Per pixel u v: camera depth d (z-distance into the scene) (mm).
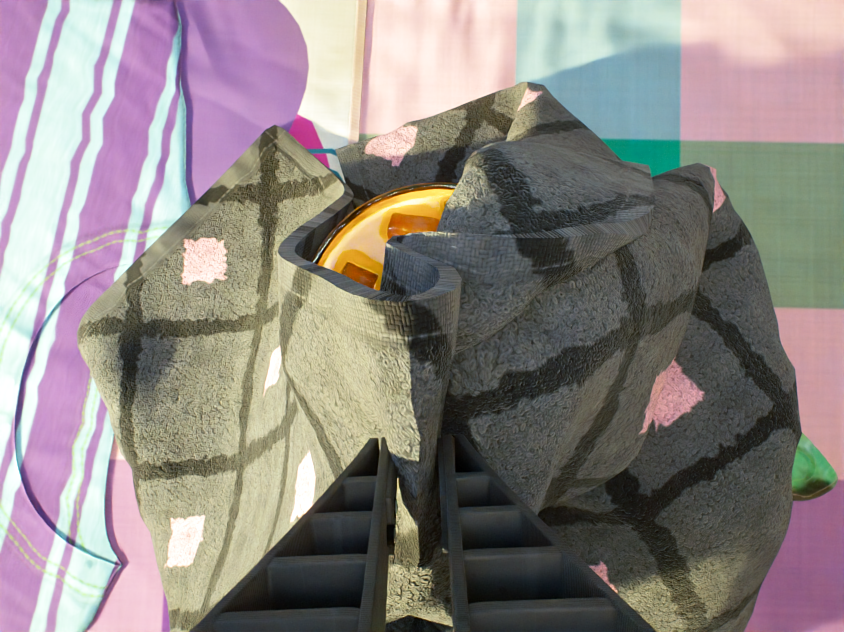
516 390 164
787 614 312
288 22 329
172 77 326
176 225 317
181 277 316
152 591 315
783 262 321
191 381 304
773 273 321
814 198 323
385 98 327
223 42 328
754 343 250
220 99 327
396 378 127
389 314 124
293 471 213
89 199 322
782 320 319
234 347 307
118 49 326
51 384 319
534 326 165
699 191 224
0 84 326
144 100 325
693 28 328
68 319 320
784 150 324
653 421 243
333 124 326
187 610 269
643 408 211
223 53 328
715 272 259
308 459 193
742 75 326
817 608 312
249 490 266
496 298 149
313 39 328
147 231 321
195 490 293
